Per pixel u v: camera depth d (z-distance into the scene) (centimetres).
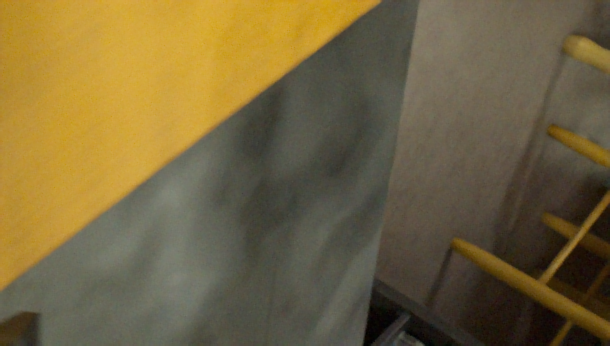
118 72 26.8
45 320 41.0
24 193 26.0
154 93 28.1
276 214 50.5
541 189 324.5
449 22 237.5
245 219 48.7
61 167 26.6
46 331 41.4
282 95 46.9
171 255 45.5
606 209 382.6
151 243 44.1
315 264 55.4
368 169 55.5
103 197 28.3
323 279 56.7
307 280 55.5
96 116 26.8
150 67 27.6
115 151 27.9
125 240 42.7
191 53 28.6
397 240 263.2
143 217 43.0
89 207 28.1
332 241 55.8
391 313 159.7
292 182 50.4
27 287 39.5
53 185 26.7
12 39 23.8
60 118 25.9
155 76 27.9
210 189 45.7
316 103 49.2
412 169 253.5
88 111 26.6
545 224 340.2
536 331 379.3
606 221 388.6
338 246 56.5
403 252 268.6
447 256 290.9
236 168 46.5
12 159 25.3
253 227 49.5
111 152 27.8
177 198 44.2
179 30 27.9
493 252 315.8
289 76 46.7
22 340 11.0
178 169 43.4
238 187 47.2
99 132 27.2
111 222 41.6
